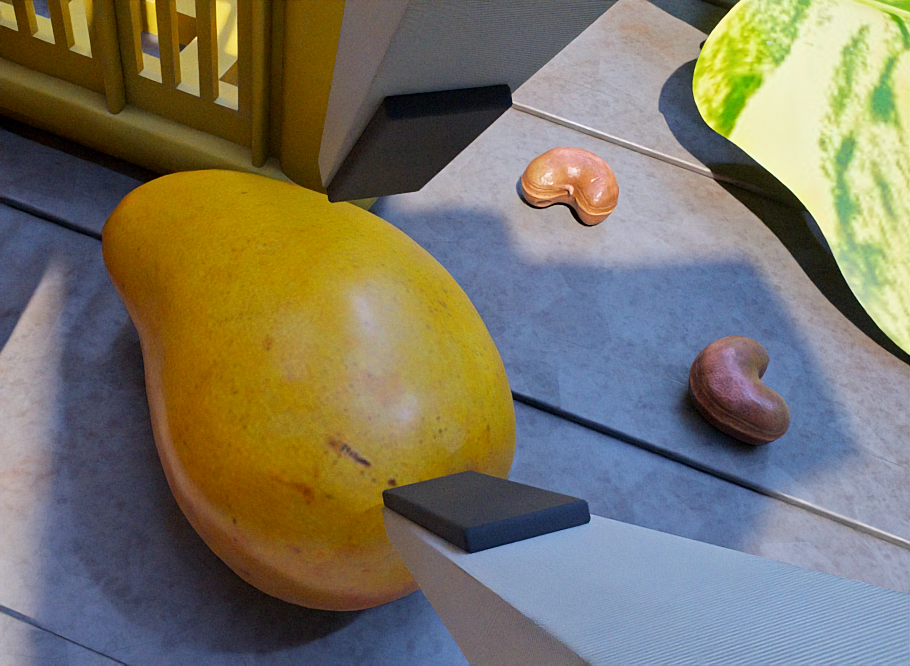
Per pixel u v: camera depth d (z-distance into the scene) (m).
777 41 0.283
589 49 0.343
